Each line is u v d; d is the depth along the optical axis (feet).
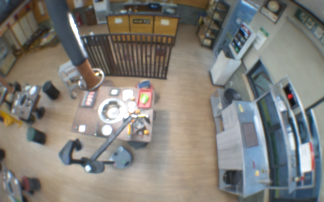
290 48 3.091
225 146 5.961
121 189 5.290
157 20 8.872
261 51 5.243
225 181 5.246
